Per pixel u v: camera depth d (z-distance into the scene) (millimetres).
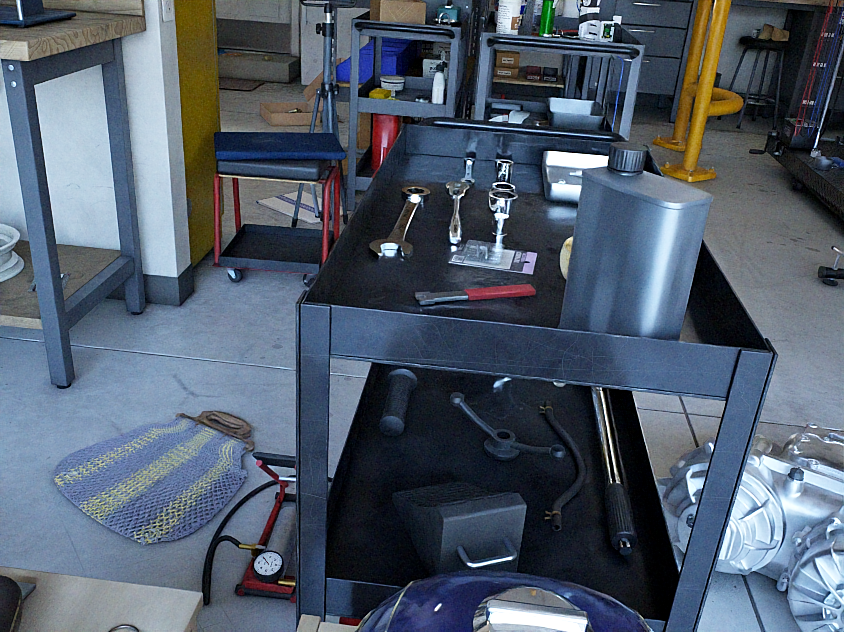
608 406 1247
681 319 738
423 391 1308
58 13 1998
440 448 1168
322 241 2716
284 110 5213
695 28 4806
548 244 1039
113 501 1719
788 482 1527
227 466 1834
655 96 6290
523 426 1234
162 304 2597
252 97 5641
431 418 1238
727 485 748
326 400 754
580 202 750
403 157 1382
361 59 3576
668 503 1610
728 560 1515
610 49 2286
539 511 1055
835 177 3903
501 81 5861
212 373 2230
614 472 1090
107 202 2468
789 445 1682
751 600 1589
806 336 2699
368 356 734
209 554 1549
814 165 4055
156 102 2318
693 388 713
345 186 3777
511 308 854
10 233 2304
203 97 2753
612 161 723
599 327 759
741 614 1549
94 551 1587
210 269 2878
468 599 494
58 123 2376
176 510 1692
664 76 5687
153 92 2306
